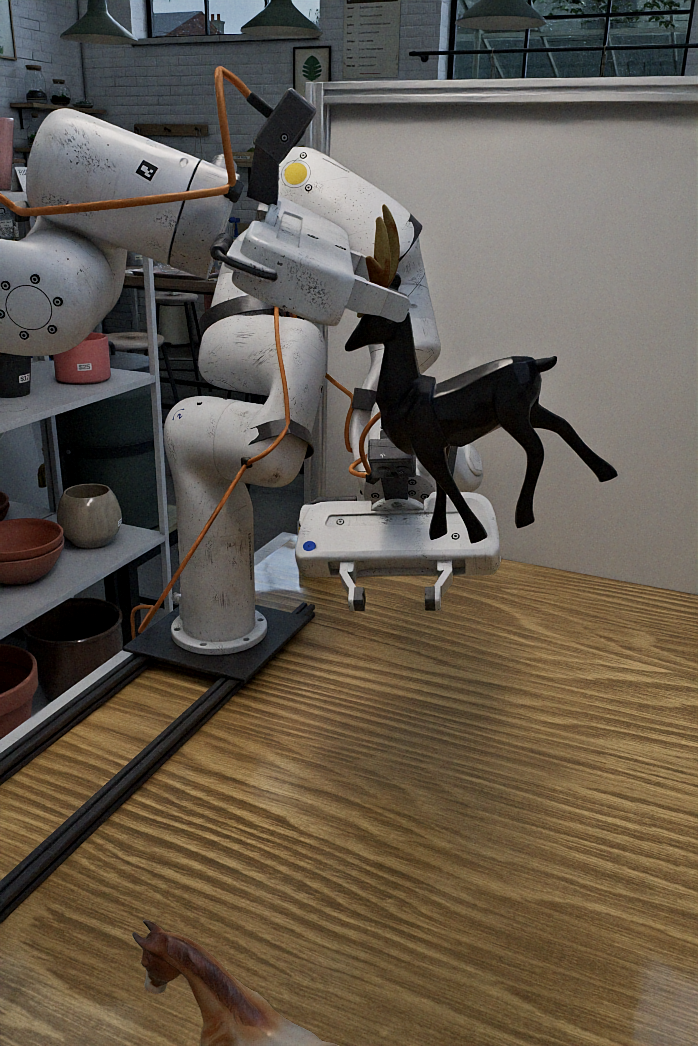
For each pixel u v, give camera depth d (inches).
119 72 275.61
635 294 49.60
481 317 53.50
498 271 52.18
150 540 85.30
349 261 23.59
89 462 91.01
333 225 28.12
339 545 34.24
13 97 257.06
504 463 56.02
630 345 50.62
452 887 31.44
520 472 55.79
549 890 31.40
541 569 56.88
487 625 49.69
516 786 36.69
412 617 50.38
